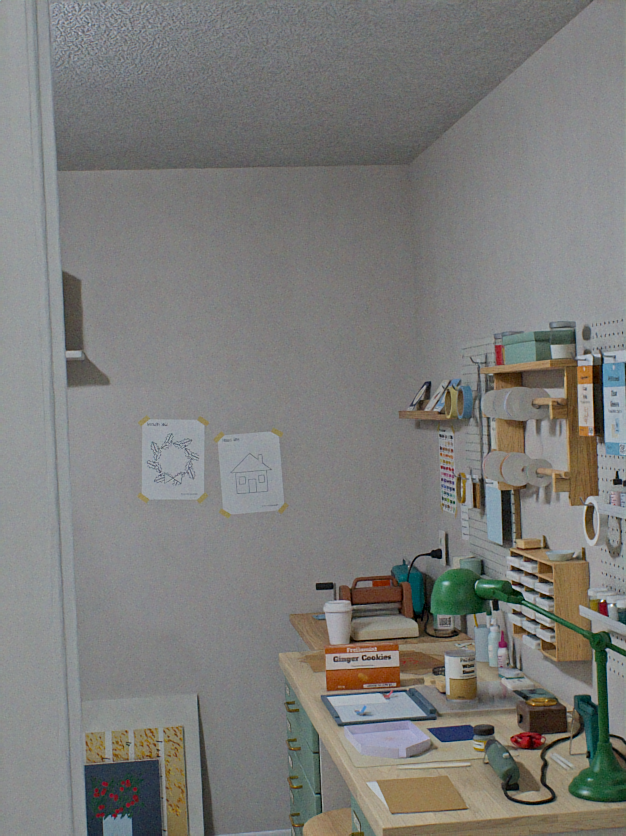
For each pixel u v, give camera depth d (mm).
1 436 1147
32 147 1162
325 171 4806
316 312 4806
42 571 1157
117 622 4724
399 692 3390
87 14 2842
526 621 3282
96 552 4712
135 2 2773
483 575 3923
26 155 1153
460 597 2667
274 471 4790
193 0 2776
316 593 4814
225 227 4761
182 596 4753
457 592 2671
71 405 4697
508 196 3607
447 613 2673
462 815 2407
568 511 3222
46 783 1158
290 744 3935
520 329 3551
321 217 4805
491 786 2577
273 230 4783
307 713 3377
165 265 4735
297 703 3699
